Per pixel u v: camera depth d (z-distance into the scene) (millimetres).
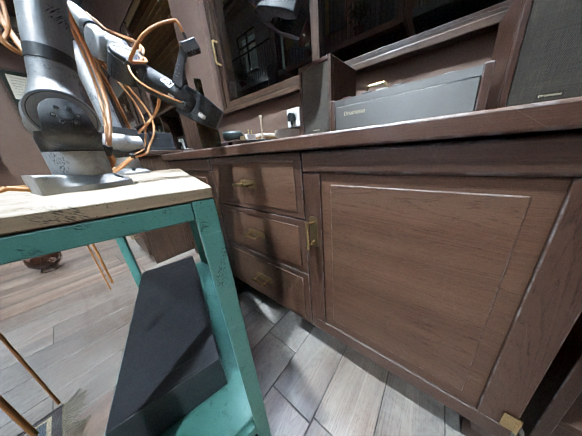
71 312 917
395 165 333
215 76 1193
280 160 503
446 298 356
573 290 250
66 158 262
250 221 685
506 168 251
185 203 224
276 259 663
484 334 338
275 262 673
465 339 358
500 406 354
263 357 657
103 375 632
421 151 303
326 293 565
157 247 1295
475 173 273
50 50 244
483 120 241
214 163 719
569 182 229
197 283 696
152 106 1951
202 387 420
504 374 333
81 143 255
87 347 734
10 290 1117
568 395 365
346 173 402
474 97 301
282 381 584
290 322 787
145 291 670
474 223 296
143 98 1971
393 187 355
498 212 275
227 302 286
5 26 254
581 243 234
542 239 257
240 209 707
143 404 356
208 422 397
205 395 429
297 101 865
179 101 485
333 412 507
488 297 315
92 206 174
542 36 279
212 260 257
